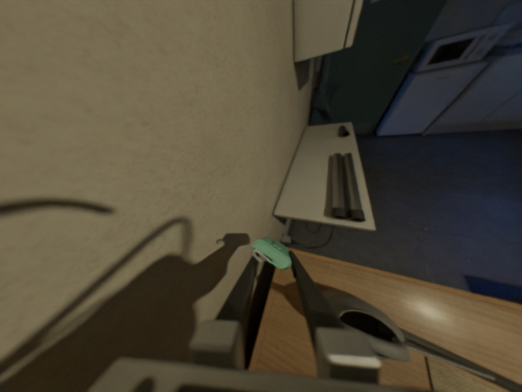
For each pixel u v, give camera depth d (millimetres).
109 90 71
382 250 931
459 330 249
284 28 284
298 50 370
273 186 418
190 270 147
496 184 1101
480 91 1308
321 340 55
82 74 62
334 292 288
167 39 91
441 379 217
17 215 53
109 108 72
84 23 60
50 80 55
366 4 1125
